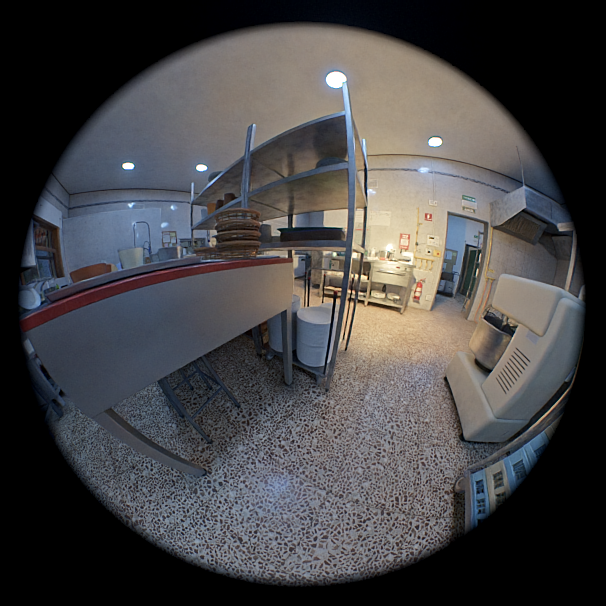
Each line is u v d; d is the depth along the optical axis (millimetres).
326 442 513
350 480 317
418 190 1608
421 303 2245
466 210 1212
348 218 456
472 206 1085
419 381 800
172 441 366
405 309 2241
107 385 95
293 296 1030
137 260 199
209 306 308
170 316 226
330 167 411
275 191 636
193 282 261
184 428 463
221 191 1012
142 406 460
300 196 712
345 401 746
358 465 379
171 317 228
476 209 1075
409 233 2004
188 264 307
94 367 78
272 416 651
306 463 413
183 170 1780
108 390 95
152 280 181
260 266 433
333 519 158
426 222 1757
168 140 809
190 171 1917
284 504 227
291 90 548
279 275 530
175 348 241
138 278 156
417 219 1798
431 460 281
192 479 235
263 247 724
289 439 530
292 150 562
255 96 584
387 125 903
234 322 387
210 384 802
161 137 673
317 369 847
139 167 982
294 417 654
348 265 517
